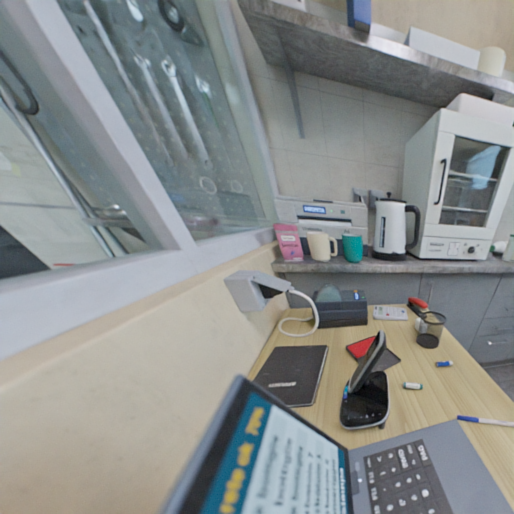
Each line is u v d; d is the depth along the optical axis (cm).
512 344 136.4
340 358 48.8
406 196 91.3
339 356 49.4
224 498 9.5
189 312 28.8
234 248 48.1
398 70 67.1
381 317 67.5
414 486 25.6
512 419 37.0
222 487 9.7
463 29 75.5
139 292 25.1
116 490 18.3
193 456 9.2
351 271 69.5
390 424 34.3
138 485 20.1
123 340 20.1
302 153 85.9
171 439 24.0
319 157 88.1
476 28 76.2
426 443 30.6
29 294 16.4
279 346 49.3
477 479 26.8
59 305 18.0
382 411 32.2
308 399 36.2
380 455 28.5
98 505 17.0
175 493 8.0
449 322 105.2
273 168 85.3
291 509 13.4
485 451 31.4
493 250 109.0
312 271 66.0
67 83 21.0
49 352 16.0
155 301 25.1
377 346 29.5
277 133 80.4
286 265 62.7
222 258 43.0
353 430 32.8
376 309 71.3
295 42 59.3
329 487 19.2
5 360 14.9
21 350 15.7
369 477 26.0
